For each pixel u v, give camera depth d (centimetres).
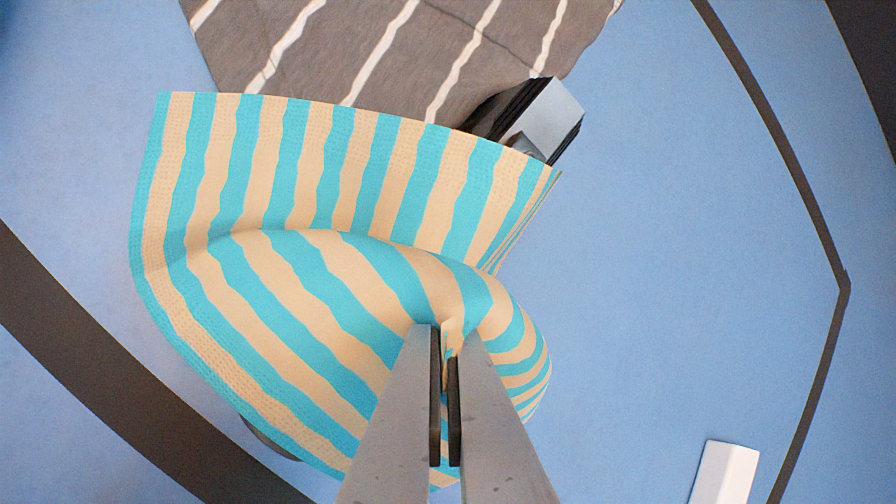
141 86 15.4
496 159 14.7
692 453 25.9
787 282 32.5
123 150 15.0
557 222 22.6
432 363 10.0
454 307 10.9
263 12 17.0
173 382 15.1
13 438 12.4
